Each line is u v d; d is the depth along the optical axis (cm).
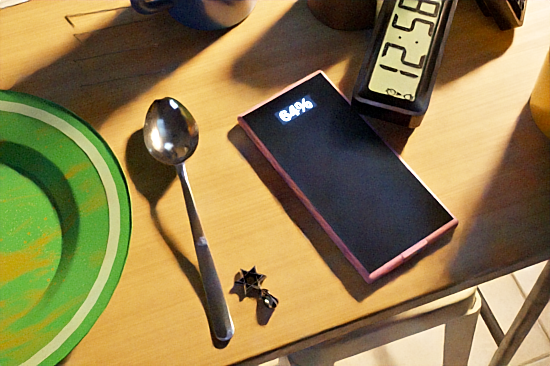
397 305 50.7
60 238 53.2
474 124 57.7
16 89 60.3
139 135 57.9
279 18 63.4
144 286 51.7
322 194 53.8
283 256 52.5
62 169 54.8
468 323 87.2
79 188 53.9
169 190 55.4
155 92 59.9
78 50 62.2
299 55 61.4
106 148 54.7
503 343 101.4
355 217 52.8
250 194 55.0
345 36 62.3
